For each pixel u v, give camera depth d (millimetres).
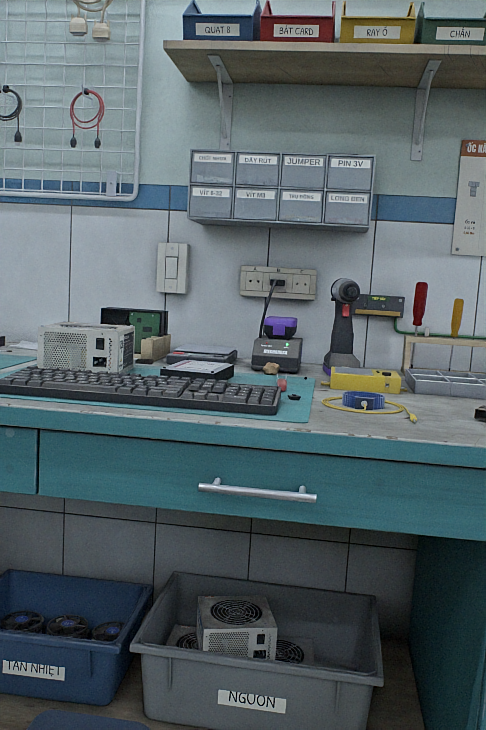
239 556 1755
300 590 1573
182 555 1775
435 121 1561
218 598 1490
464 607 1112
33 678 1373
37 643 1339
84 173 1682
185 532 1766
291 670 1254
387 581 1712
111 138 1663
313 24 1350
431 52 1321
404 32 1334
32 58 1663
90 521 1797
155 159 1655
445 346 1622
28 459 1000
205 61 1455
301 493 912
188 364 1303
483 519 924
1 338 1628
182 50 1391
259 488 960
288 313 1660
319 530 1719
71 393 1030
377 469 935
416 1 1534
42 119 1679
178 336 1703
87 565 1814
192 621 1614
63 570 1826
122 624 1594
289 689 1276
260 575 1754
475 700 994
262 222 1494
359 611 1556
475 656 1015
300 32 1360
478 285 1596
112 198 1655
